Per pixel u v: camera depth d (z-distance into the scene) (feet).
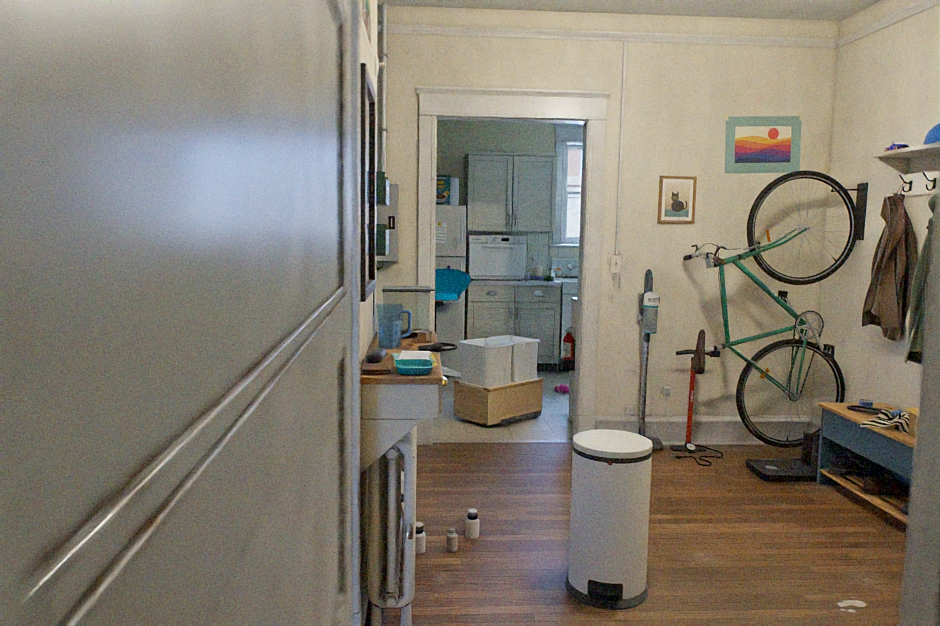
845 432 12.527
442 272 22.062
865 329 13.986
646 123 14.959
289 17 1.449
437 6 14.406
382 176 9.512
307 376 1.602
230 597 0.976
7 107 0.416
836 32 14.983
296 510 1.597
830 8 14.118
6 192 0.389
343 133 2.610
